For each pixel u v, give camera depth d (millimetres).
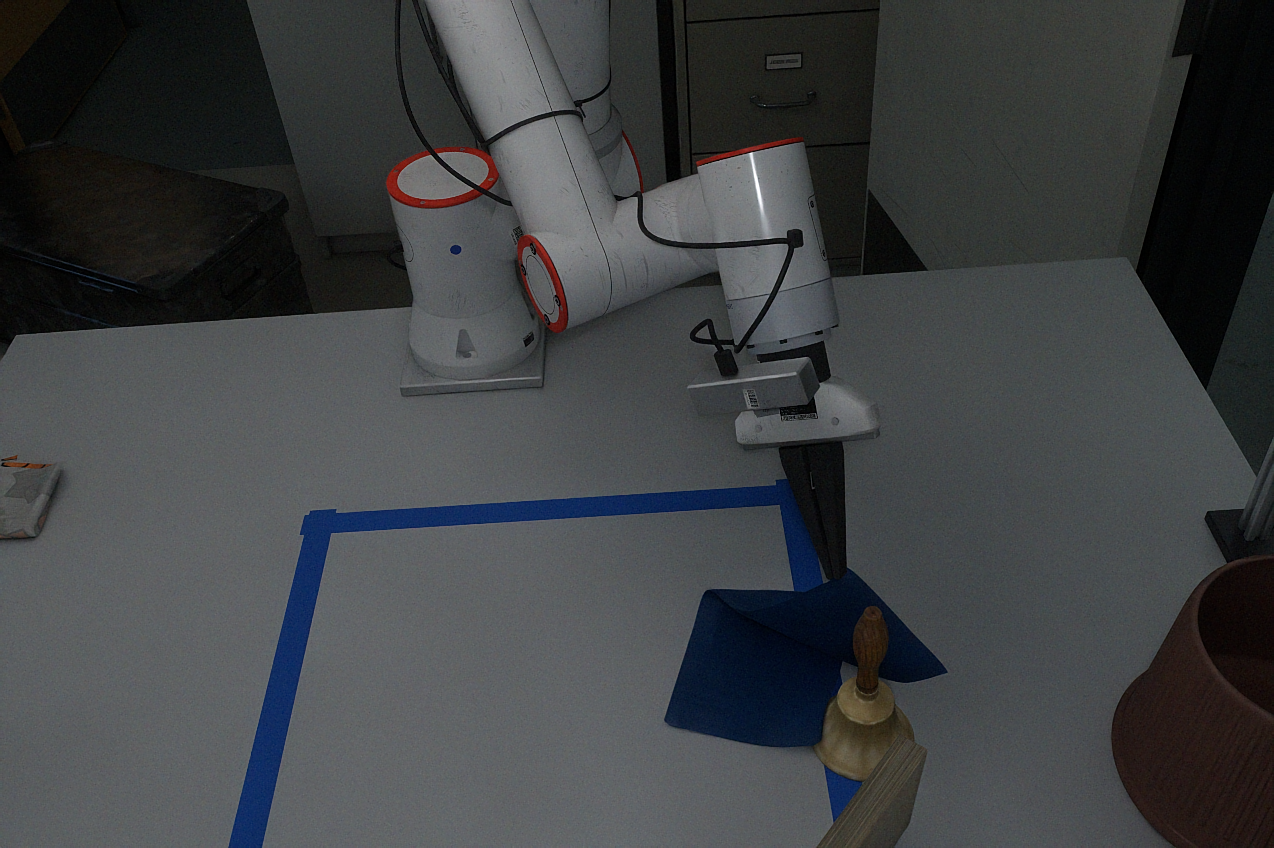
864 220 2768
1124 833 870
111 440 1280
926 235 2419
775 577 1074
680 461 1195
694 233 882
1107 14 1632
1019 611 1027
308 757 967
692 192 886
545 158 883
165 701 1019
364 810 928
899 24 2342
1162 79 1546
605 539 1123
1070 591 1039
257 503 1192
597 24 1111
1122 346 1280
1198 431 1175
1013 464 1159
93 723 1007
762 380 803
